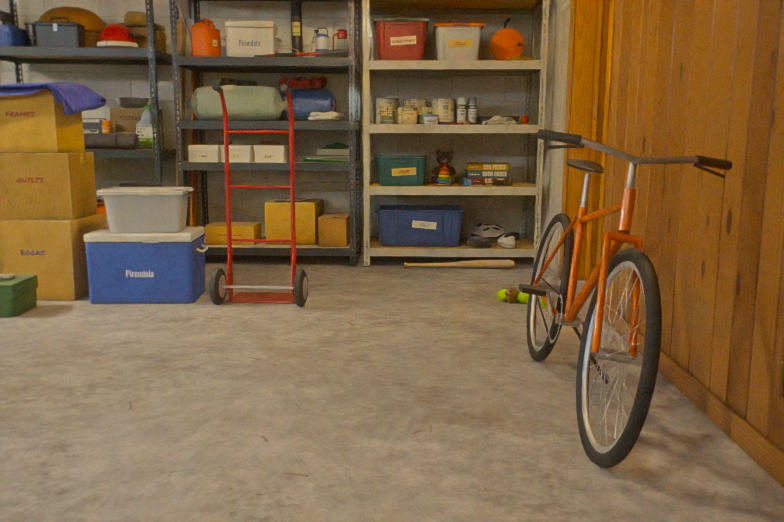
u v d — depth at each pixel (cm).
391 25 506.4
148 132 531.8
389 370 293.9
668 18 288.9
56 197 410.3
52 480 200.8
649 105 310.4
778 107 203.3
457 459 213.4
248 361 305.3
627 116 341.3
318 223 530.9
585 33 456.0
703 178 253.1
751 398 217.7
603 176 377.9
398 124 537.4
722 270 237.5
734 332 228.7
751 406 217.7
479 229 558.9
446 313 389.1
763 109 211.6
